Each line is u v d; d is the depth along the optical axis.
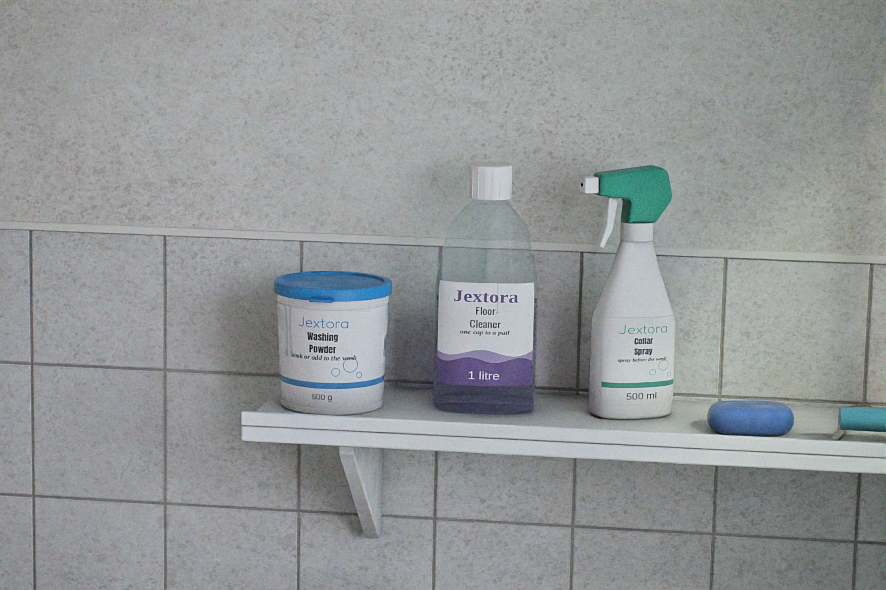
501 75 2.170
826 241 2.155
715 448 1.982
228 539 2.291
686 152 2.159
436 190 2.198
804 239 2.158
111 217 2.248
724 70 2.140
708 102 2.147
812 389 2.182
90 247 2.257
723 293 2.179
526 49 2.162
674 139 2.158
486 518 2.250
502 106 2.175
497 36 2.164
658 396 2.101
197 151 2.224
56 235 2.259
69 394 2.287
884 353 2.166
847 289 2.160
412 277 2.217
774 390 2.187
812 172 2.146
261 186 2.222
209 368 2.262
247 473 2.276
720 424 2.033
